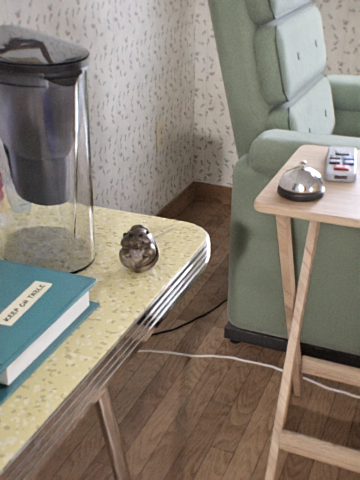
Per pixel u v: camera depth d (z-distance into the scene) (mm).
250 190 1711
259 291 1813
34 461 580
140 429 1683
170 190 2769
